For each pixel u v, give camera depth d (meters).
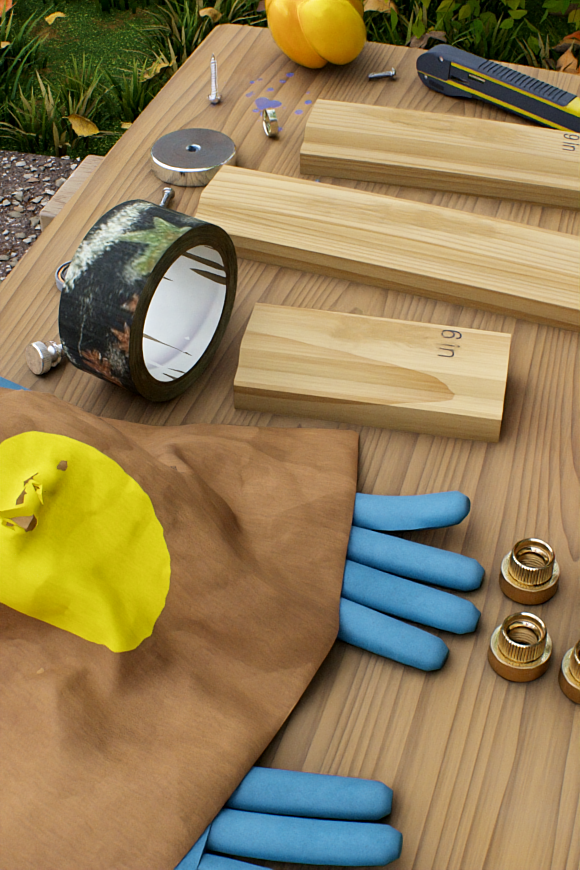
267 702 0.585
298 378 0.737
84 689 0.564
